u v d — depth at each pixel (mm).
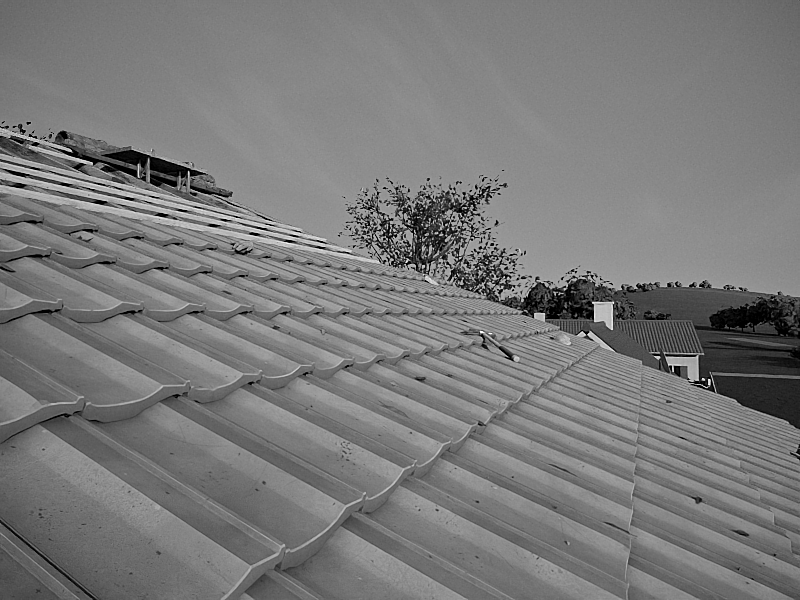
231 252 2541
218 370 1069
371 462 924
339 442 958
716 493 1549
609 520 1084
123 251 1754
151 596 507
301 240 4793
